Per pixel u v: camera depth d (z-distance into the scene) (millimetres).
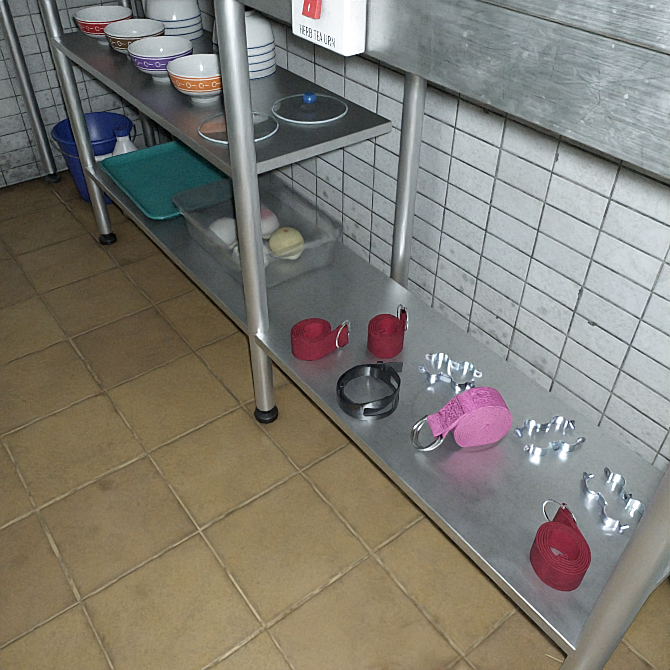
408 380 1024
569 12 395
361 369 1014
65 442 1206
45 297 1542
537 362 1142
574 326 1042
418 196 1226
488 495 860
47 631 939
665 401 958
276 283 1219
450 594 986
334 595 983
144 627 944
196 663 906
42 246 1710
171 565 1019
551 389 1140
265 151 967
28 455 1182
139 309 1510
